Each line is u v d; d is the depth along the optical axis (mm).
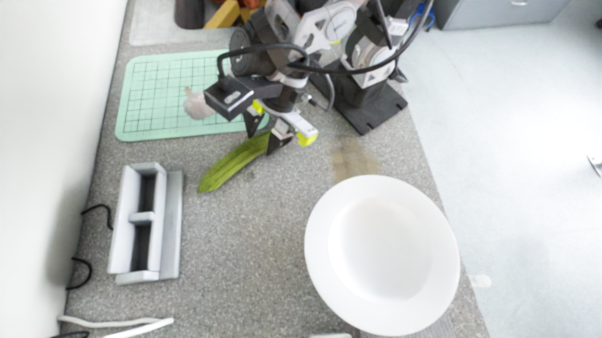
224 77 289
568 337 1160
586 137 1573
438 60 1806
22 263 338
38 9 402
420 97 1677
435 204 462
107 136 509
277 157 495
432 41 1878
